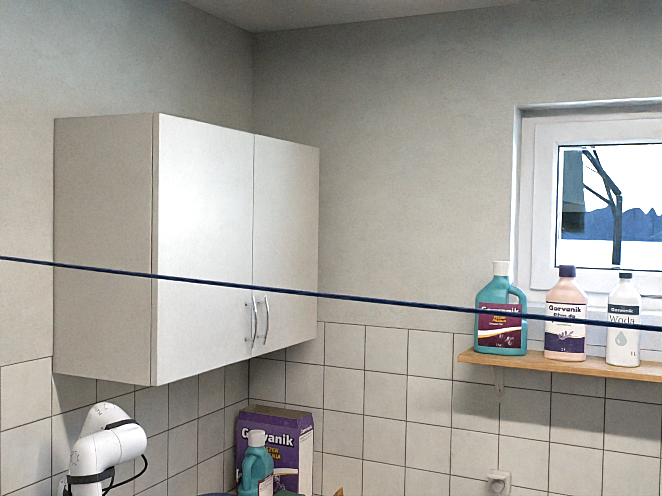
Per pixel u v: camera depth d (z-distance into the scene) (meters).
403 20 2.295
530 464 2.157
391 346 2.342
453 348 2.253
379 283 2.354
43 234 1.728
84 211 1.707
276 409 2.503
